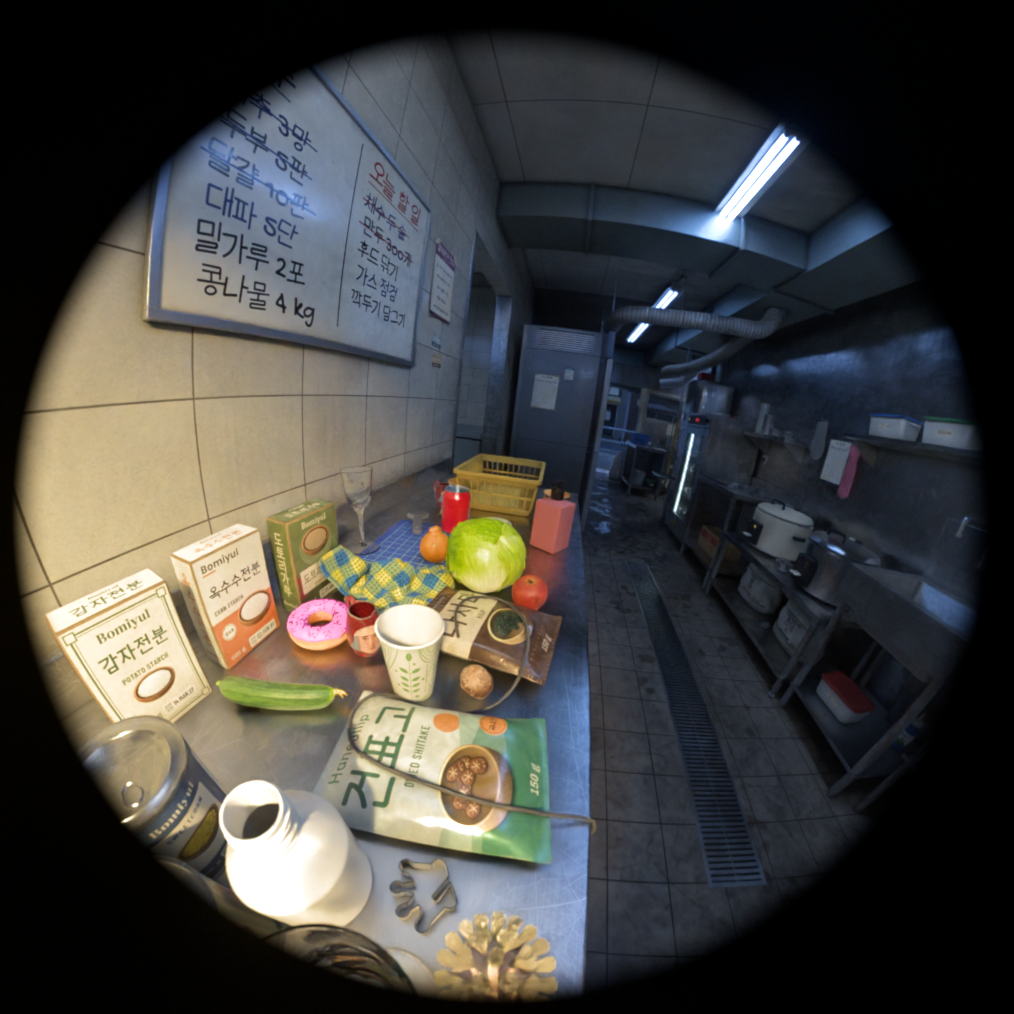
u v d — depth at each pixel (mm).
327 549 511
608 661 1576
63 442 194
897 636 665
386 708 308
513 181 1358
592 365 2530
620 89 659
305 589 465
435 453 1409
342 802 202
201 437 385
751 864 578
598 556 2833
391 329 838
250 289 385
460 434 2817
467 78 682
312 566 477
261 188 319
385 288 750
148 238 211
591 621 1911
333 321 605
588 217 1352
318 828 124
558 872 187
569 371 2585
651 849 685
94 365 209
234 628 341
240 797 107
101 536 251
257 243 360
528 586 548
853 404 1424
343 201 492
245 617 361
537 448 2852
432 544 670
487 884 175
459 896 164
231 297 357
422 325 1029
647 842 709
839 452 1560
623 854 680
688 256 1508
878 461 1230
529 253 2315
